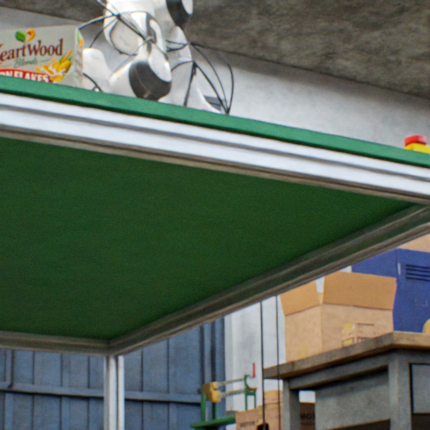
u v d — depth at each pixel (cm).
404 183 166.0
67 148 159.2
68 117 142.9
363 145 162.9
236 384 554.1
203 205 187.5
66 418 519.3
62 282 242.7
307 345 345.1
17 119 138.4
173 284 245.4
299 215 193.9
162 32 225.4
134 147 146.4
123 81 212.3
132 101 146.0
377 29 580.7
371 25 576.1
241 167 156.0
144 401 541.6
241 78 609.5
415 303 565.8
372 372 350.2
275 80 620.8
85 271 232.8
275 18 568.6
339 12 561.6
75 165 166.6
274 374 353.9
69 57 190.4
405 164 167.2
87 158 163.6
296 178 160.1
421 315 565.6
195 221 196.8
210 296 257.5
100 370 536.1
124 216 193.3
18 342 300.9
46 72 190.1
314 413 375.3
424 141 182.8
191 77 247.2
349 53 610.9
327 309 342.3
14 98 139.0
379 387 317.1
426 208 184.8
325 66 628.4
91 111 143.8
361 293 349.1
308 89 630.7
